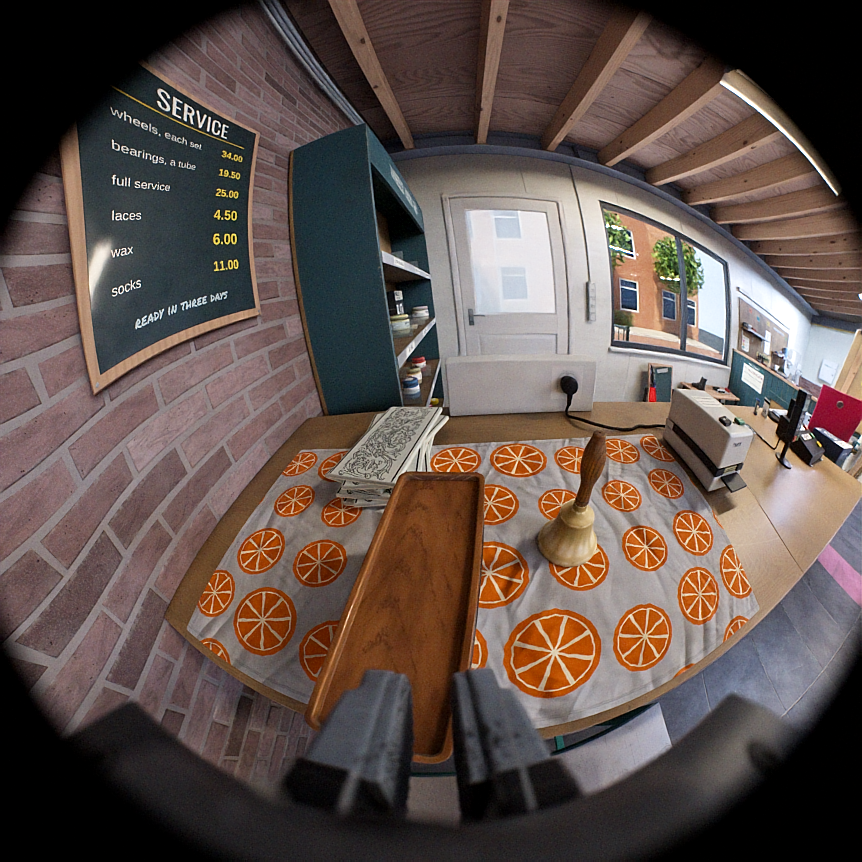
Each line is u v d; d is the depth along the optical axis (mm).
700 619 125
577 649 176
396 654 120
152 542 213
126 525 163
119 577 113
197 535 324
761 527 149
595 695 120
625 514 312
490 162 1318
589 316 1950
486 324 2178
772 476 203
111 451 152
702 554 199
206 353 364
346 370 769
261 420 550
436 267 1955
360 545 340
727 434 228
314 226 537
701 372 1945
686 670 82
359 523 376
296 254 583
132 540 169
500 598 252
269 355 570
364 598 157
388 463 416
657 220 1196
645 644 145
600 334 2053
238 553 321
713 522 229
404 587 164
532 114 599
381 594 159
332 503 419
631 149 494
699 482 312
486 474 443
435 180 1492
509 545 314
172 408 292
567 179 1272
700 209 725
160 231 129
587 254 1668
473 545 189
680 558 215
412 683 103
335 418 720
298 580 288
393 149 1226
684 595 168
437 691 97
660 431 475
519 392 594
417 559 184
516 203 1543
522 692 151
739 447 223
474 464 471
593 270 1750
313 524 379
